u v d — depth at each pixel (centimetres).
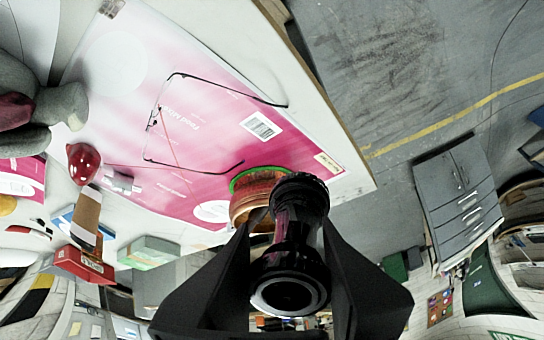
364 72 133.4
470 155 173.5
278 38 25.3
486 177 155.6
